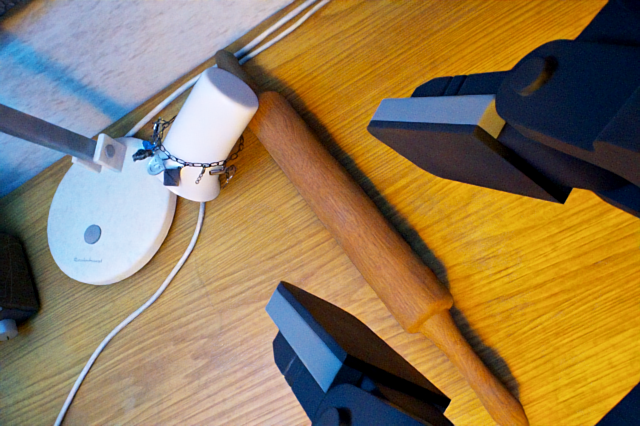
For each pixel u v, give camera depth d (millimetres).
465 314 329
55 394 438
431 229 354
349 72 418
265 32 459
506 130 73
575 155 59
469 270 336
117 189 450
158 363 408
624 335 293
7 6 358
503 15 380
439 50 392
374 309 353
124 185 449
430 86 97
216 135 374
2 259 465
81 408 424
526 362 308
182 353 402
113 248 433
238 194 425
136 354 418
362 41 422
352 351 77
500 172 83
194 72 486
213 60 481
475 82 85
